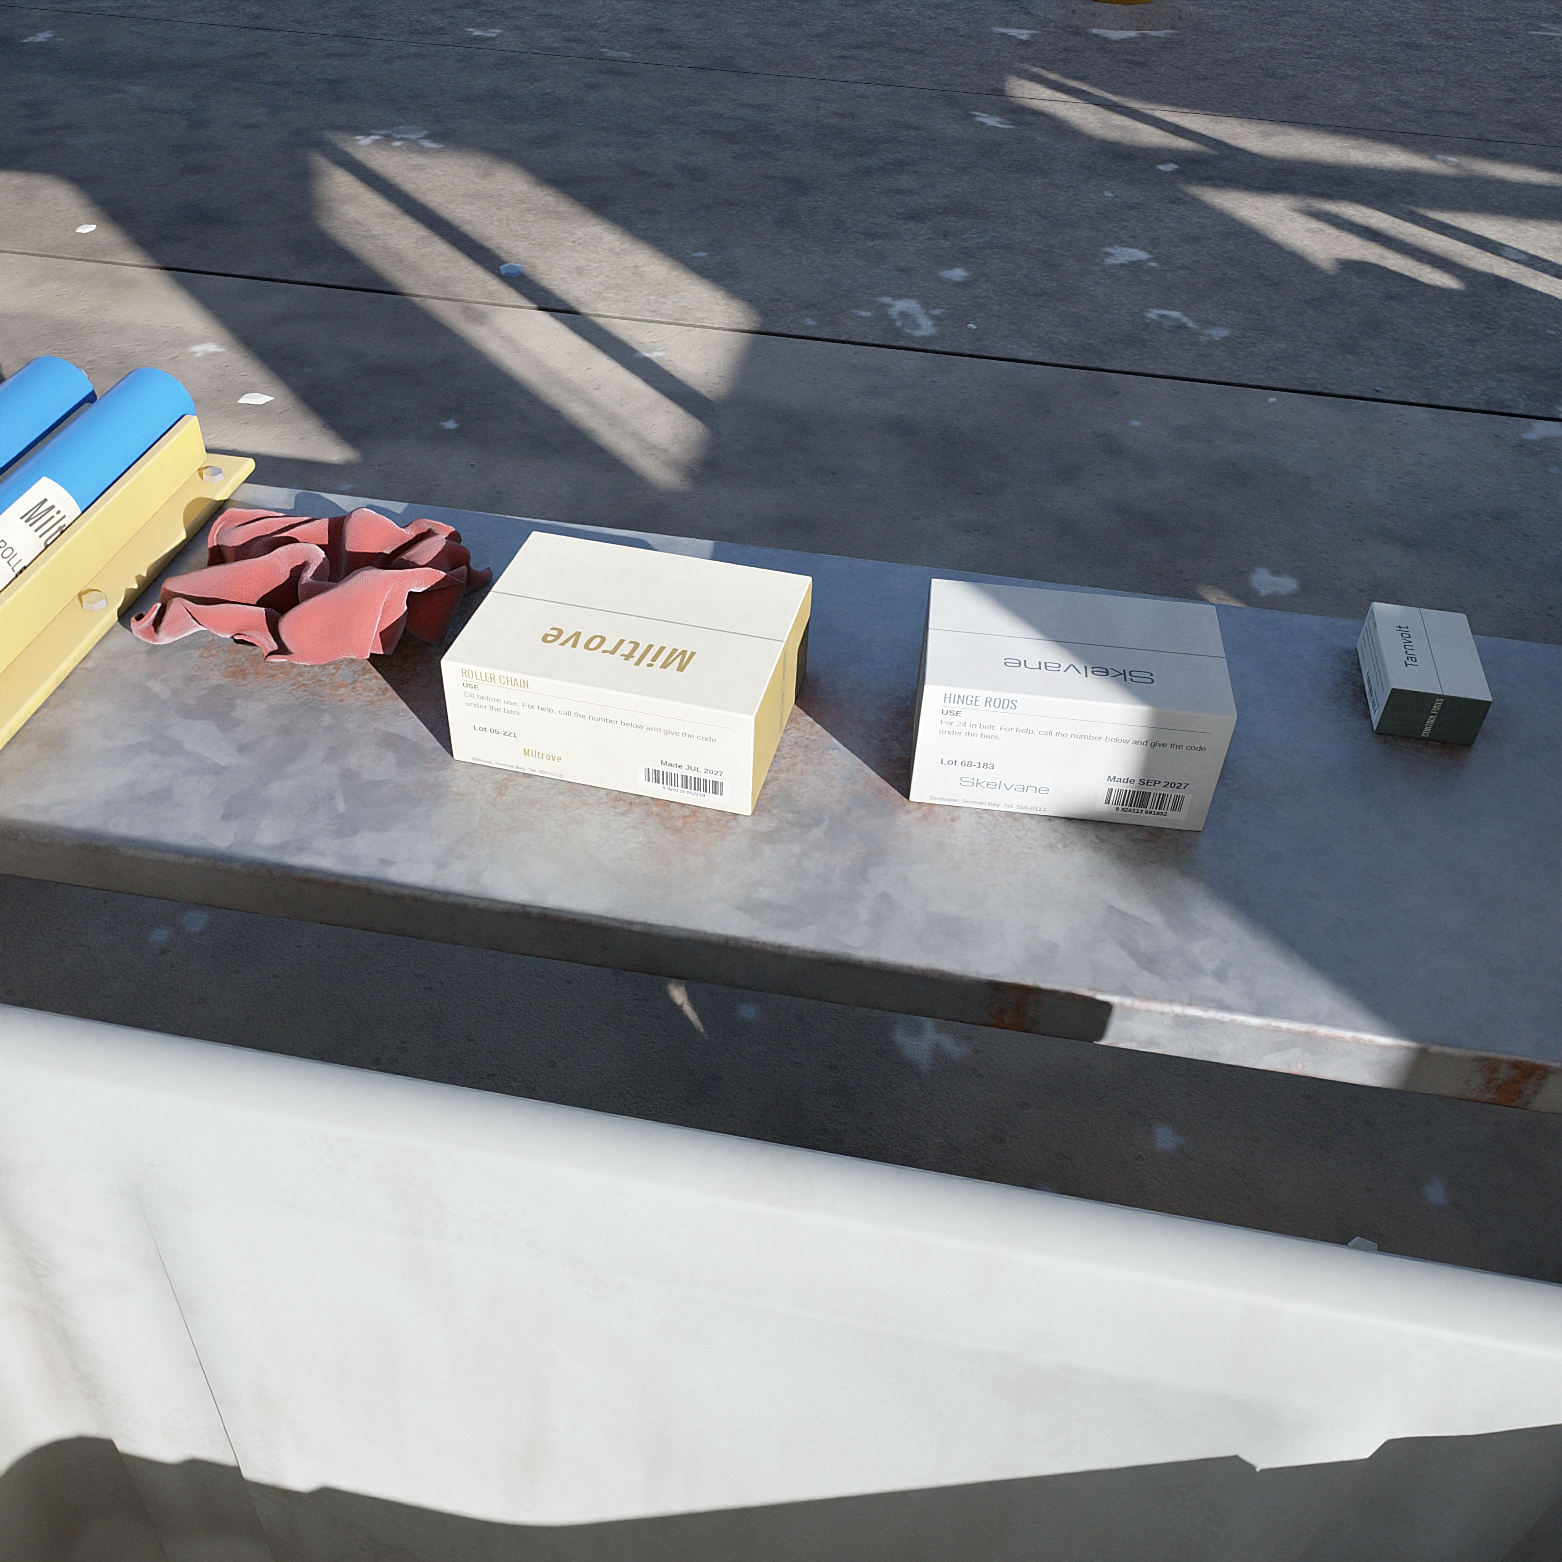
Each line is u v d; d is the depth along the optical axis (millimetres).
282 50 2414
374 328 1620
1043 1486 468
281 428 1439
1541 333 1737
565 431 1457
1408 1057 607
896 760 727
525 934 649
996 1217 427
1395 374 1635
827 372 1581
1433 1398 416
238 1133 449
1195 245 1909
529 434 1449
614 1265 448
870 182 2042
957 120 2271
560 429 1460
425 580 756
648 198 1960
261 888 659
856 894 655
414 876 652
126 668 758
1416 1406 419
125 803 681
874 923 642
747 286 1749
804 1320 447
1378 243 1941
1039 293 1768
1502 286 1844
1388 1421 423
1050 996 619
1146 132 2263
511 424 1463
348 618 718
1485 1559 441
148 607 800
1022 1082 868
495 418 1472
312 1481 535
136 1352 513
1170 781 677
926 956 628
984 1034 895
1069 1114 852
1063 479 1423
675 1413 482
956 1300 430
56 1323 517
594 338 1623
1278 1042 614
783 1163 438
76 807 677
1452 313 1772
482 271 1752
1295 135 2282
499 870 657
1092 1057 885
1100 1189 814
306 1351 500
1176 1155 833
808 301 1723
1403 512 1401
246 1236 473
